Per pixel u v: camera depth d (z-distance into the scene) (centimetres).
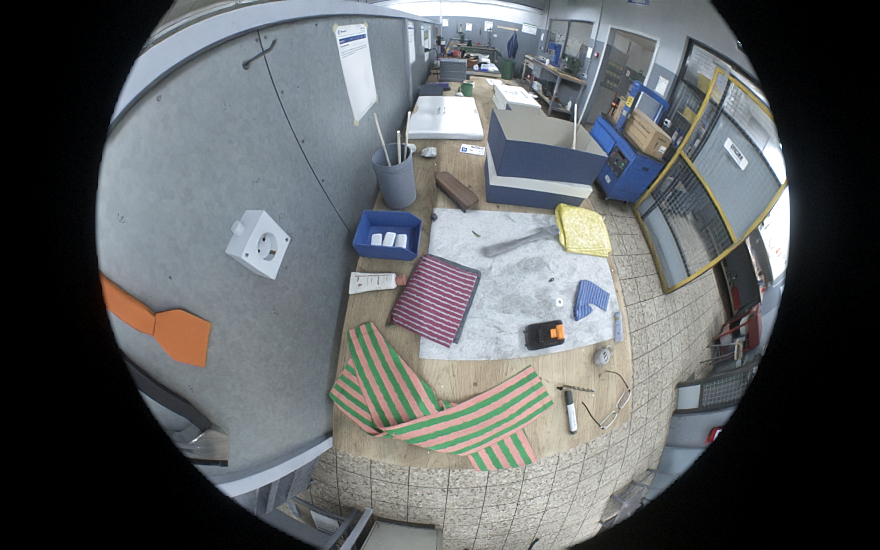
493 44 392.7
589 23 161.2
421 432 25.4
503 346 37.9
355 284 45.3
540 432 24.1
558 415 26.1
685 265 91.0
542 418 26.4
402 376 33.2
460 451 22.3
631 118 121.4
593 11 133.0
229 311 14.3
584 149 52.5
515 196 58.2
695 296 95.8
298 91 25.1
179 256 7.7
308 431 20.4
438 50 261.3
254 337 17.8
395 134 92.9
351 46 36.8
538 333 36.9
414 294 43.1
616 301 41.1
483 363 36.0
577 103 265.8
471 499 36.9
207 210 12.2
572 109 294.2
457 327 38.8
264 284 22.3
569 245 50.6
